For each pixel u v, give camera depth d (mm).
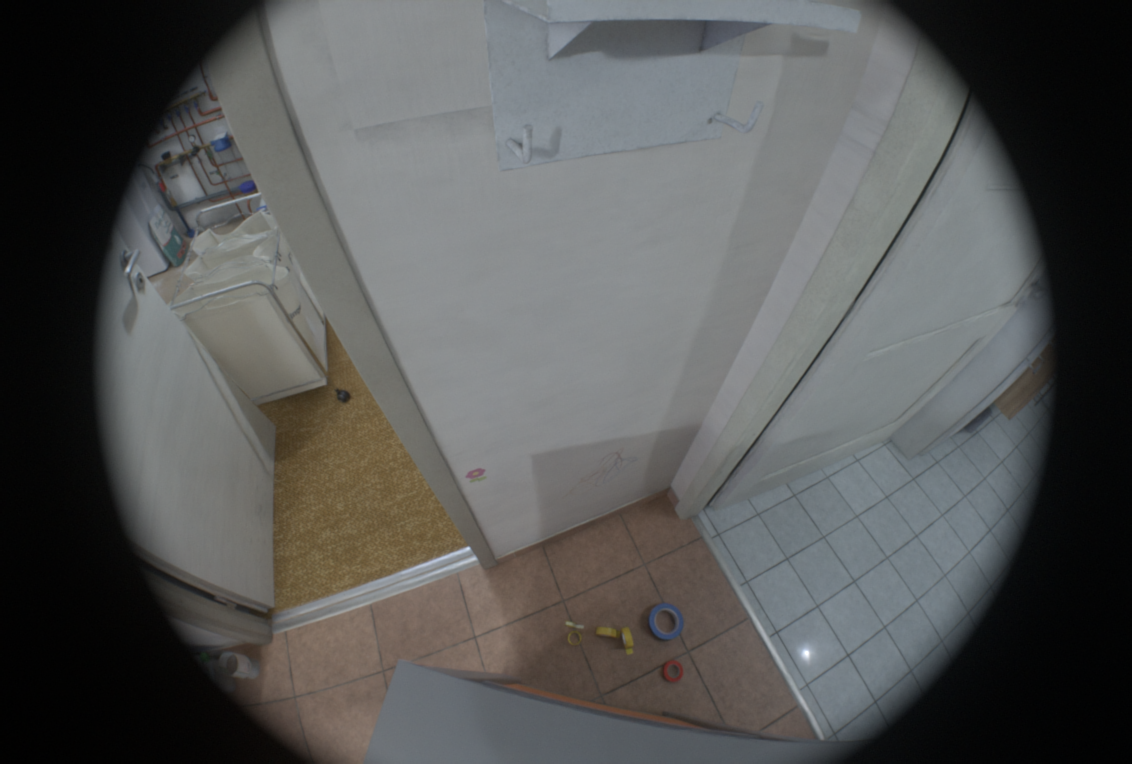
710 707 1242
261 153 336
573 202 523
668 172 545
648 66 424
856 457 1834
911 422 1765
